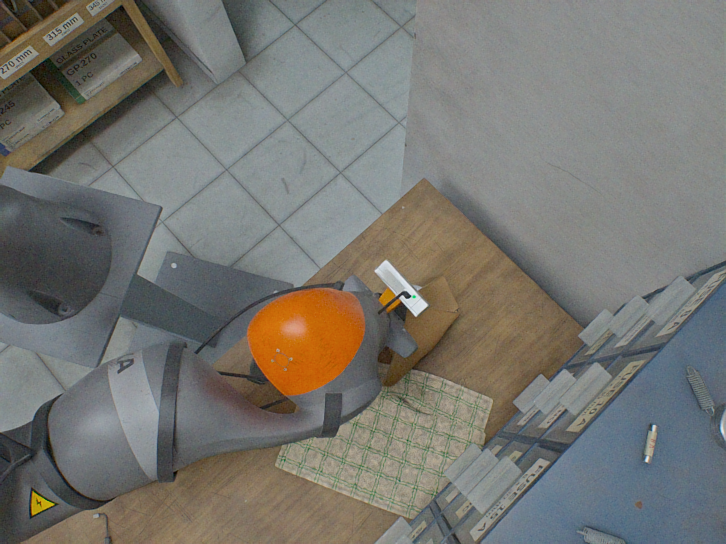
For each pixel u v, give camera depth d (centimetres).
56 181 101.3
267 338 53.4
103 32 196.1
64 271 88.0
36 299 88.2
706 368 41.6
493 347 92.9
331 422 55.3
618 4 46.2
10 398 180.6
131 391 48.8
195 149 202.9
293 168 200.4
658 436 40.4
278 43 214.2
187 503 87.2
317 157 201.4
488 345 93.0
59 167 201.8
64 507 51.1
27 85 186.9
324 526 86.1
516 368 91.9
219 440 51.7
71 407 48.3
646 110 52.0
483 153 83.1
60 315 93.5
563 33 53.2
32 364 183.3
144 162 201.9
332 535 85.7
